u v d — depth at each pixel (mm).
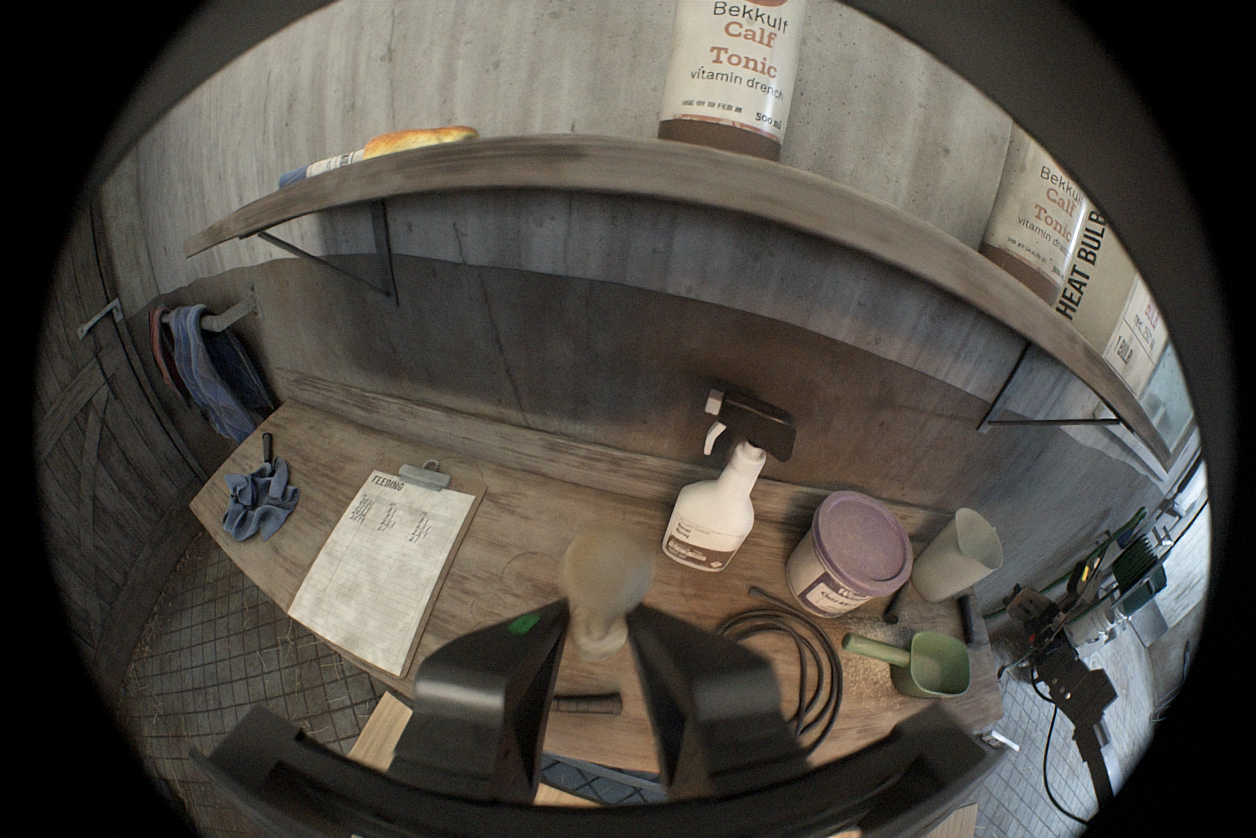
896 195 232
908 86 157
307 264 377
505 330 412
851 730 273
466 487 503
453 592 377
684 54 115
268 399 592
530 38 191
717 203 103
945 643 314
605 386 441
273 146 237
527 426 513
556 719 284
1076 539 456
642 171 100
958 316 284
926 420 376
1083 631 545
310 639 790
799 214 99
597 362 420
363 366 499
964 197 204
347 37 151
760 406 306
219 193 269
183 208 266
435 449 557
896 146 202
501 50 199
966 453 391
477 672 53
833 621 397
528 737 66
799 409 409
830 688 322
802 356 364
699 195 102
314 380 522
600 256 338
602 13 172
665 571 447
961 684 259
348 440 534
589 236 325
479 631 74
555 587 409
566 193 299
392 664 282
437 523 444
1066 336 84
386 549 393
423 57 195
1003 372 301
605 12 171
